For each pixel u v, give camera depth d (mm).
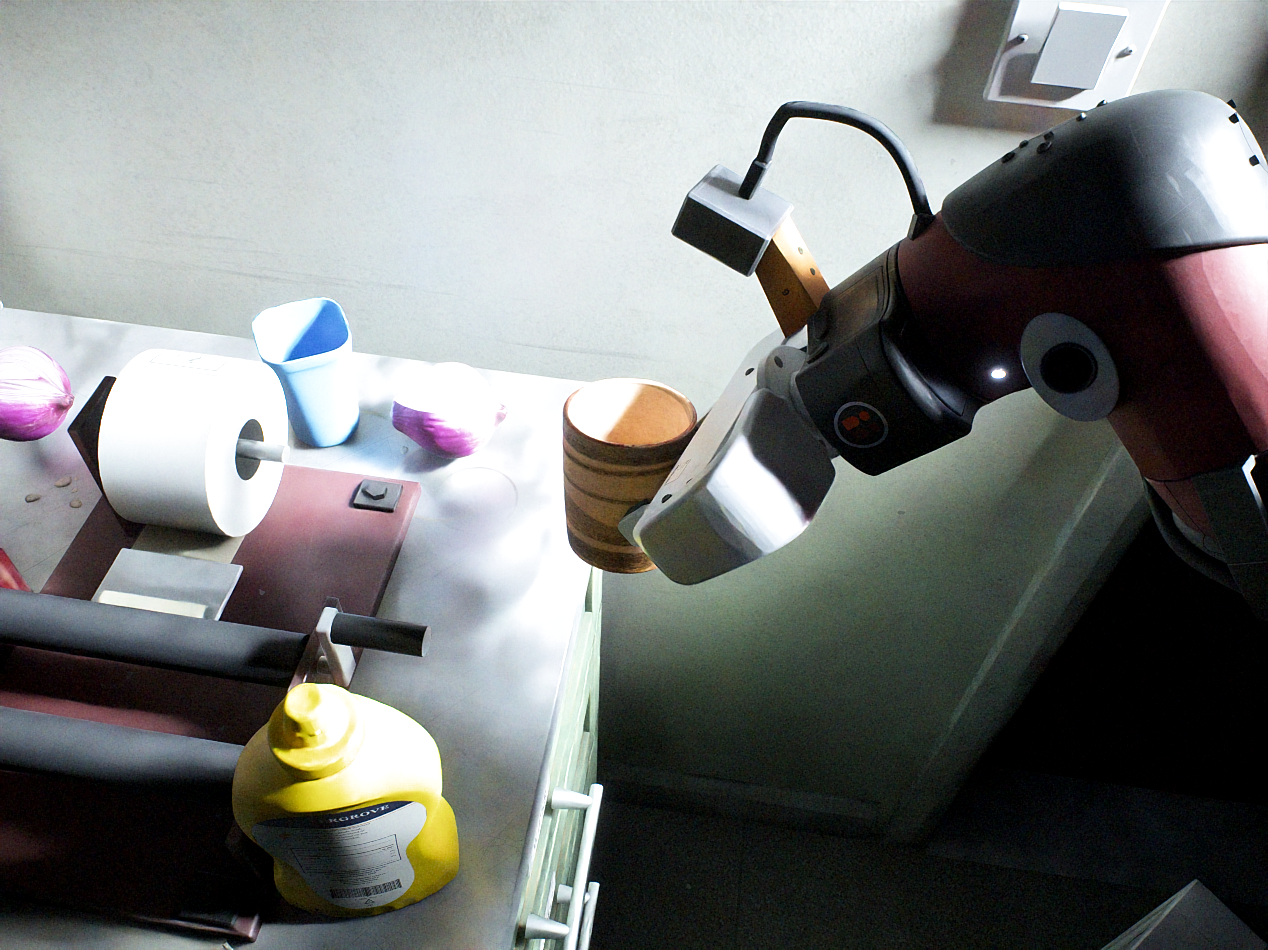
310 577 671
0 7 691
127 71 715
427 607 673
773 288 457
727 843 1482
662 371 858
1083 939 1409
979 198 391
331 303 724
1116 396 376
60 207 819
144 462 582
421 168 740
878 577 1029
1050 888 1454
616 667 1243
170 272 855
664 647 1191
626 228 753
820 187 703
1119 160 351
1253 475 363
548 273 796
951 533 960
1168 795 1553
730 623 1132
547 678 641
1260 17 578
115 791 570
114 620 568
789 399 485
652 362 851
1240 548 372
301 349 747
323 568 676
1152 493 435
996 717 1172
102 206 811
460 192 751
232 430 606
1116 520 890
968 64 624
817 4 610
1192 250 349
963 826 1506
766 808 1456
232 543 638
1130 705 1656
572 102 683
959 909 1430
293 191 773
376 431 777
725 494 430
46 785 570
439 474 750
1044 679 1683
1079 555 933
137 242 835
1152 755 1598
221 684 616
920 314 410
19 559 686
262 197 781
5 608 571
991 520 938
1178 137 345
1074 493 895
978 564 989
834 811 1433
